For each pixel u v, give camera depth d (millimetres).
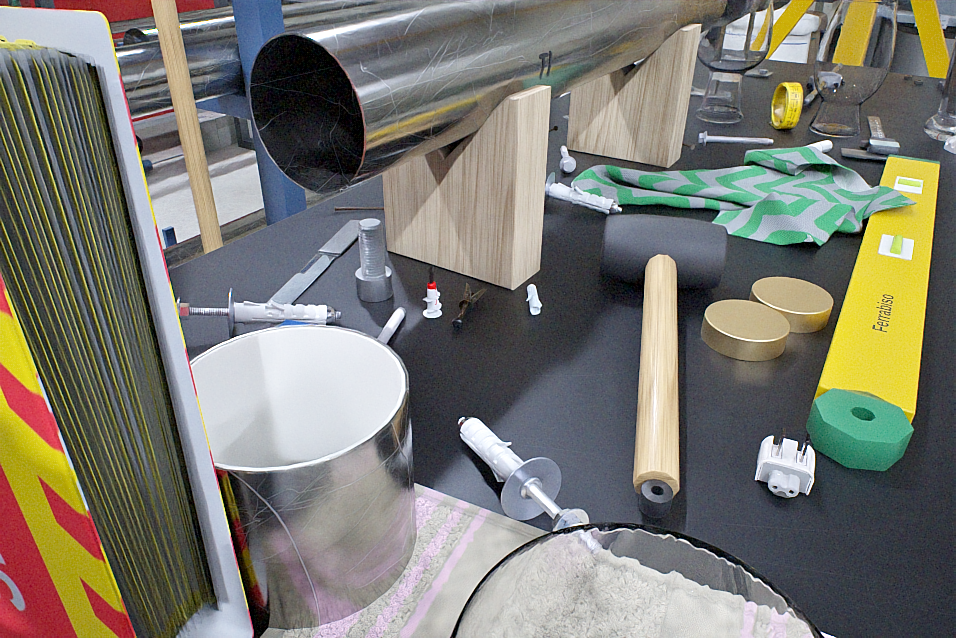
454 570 346
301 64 481
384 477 303
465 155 567
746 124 1047
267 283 611
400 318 548
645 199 760
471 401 469
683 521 380
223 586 302
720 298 592
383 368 350
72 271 199
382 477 301
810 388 484
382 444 294
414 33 461
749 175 823
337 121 522
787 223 675
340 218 734
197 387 336
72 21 190
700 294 597
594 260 652
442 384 485
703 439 438
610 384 486
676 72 819
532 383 487
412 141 462
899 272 586
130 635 239
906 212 698
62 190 192
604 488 401
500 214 573
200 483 272
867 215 697
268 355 362
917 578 349
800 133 1008
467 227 599
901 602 337
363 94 410
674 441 401
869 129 1028
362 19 455
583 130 912
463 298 590
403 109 439
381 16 468
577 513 342
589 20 633
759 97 1189
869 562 357
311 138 500
